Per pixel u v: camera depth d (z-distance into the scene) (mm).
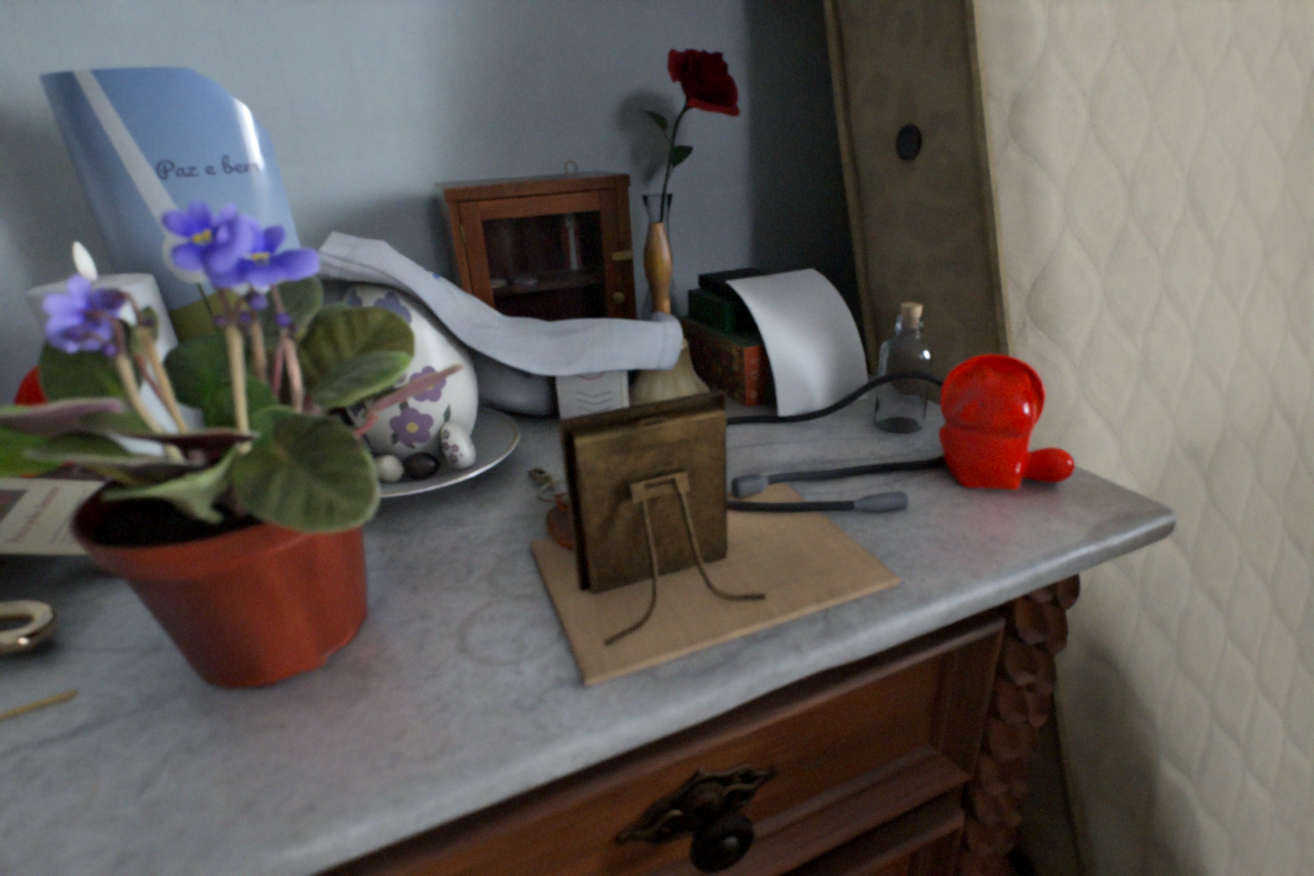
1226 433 643
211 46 570
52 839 254
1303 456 701
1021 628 458
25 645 340
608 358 534
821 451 519
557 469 513
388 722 297
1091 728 580
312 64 602
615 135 729
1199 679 632
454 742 286
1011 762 524
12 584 408
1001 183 521
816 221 869
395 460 482
